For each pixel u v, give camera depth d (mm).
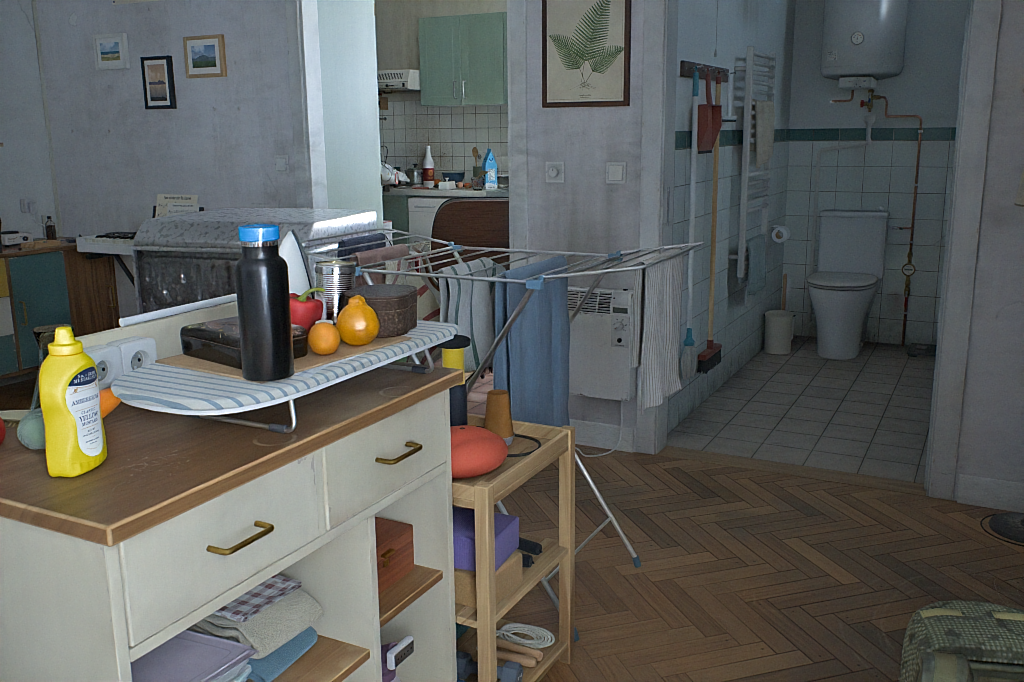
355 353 1491
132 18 4620
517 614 2554
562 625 2298
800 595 2641
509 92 3764
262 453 1309
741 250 4619
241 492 1289
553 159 3739
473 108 6643
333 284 1698
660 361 2398
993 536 3002
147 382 1348
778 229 5361
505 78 6132
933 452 3281
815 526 3096
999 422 3178
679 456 3760
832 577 2745
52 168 5080
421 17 6699
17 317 4526
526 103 3732
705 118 3892
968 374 3193
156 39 4576
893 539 2993
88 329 4907
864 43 4999
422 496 1828
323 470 1452
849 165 5573
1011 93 2972
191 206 4600
